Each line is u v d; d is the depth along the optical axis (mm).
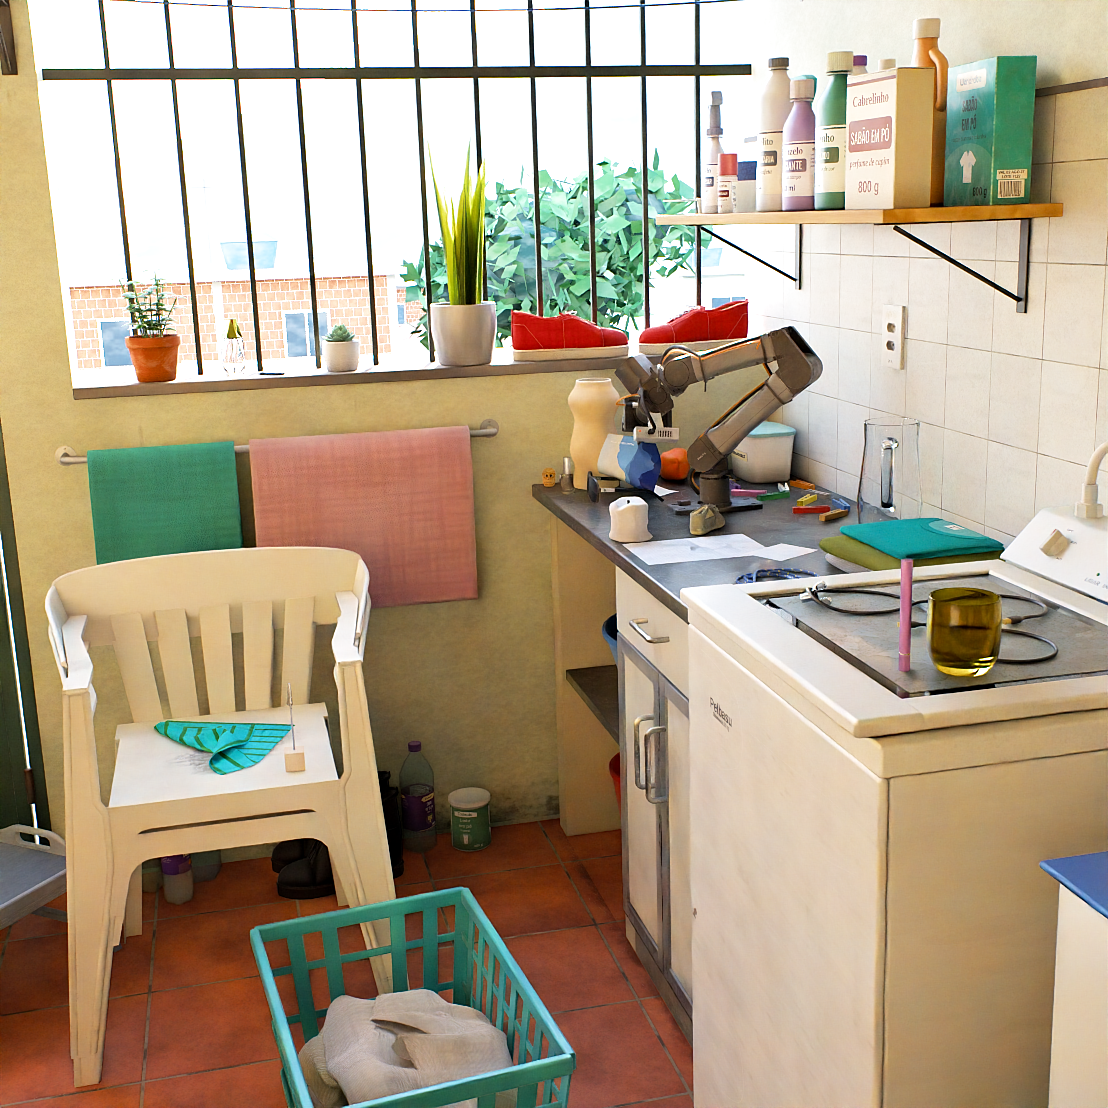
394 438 3068
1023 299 2253
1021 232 2243
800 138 2434
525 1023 2147
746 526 2716
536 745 3405
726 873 1883
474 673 3326
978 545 2225
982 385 2406
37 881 2721
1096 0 2023
